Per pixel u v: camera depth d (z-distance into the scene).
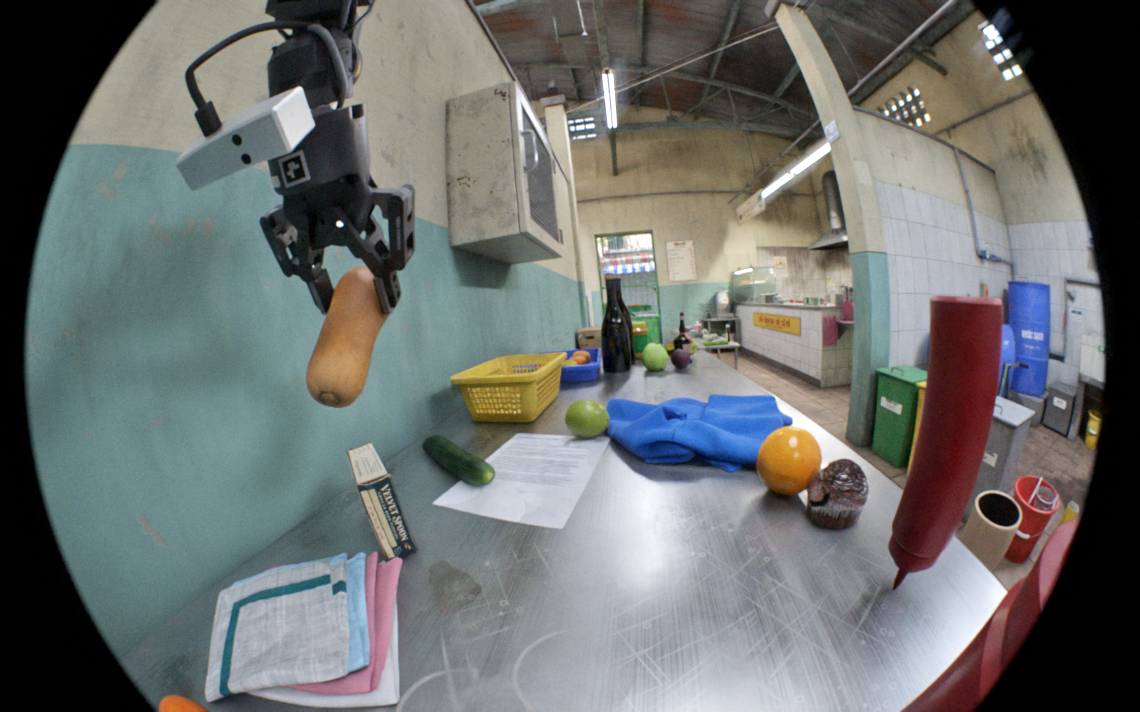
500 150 0.725
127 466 0.088
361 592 0.185
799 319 3.180
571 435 0.547
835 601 0.137
